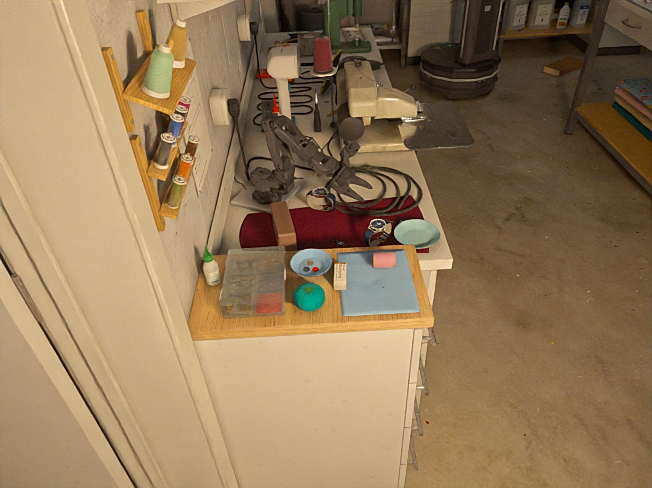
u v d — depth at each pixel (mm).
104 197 711
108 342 902
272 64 1646
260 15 2769
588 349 1984
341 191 1332
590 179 2929
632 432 1709
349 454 1328
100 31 680
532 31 4320
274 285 1078
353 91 1518
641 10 2470
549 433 1717
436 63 3775
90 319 864
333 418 1219
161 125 927
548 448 1676
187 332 978
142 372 959
